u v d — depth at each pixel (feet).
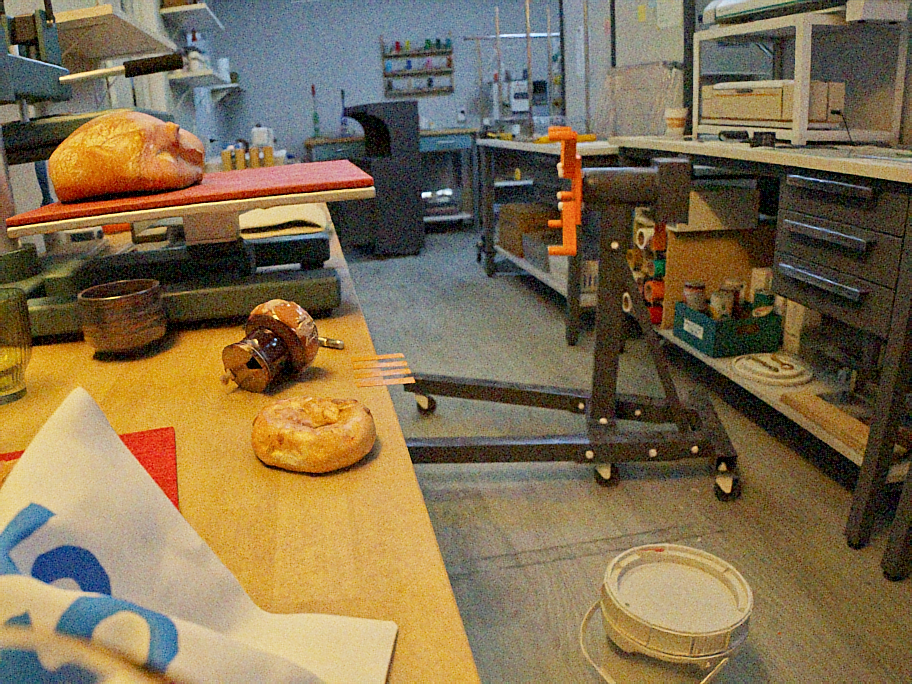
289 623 1.011
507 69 18.534
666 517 5.514
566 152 5.147
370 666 0.899
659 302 8.076
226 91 17.058
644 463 6.397
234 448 1.627
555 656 4.237
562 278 10.809
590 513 5.725
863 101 6.519
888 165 3.922
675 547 3.883
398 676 0.905
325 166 3.130
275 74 19.566
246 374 1.926
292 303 1.975
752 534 5.109
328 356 2.189
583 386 8.307
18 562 0.716
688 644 3.220
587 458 5.955
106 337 2.287
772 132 5.777
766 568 4.696
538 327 10.665
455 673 0.898
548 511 5.836
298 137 20.216
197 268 2.913
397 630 0.992
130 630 0.675
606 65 10.765
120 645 0.671
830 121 6.004
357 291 13.923
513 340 10.186
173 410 1.887
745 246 7.667
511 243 12.916
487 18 18.887
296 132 20.164
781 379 6.234
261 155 12.554
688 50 8.175
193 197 2.323
